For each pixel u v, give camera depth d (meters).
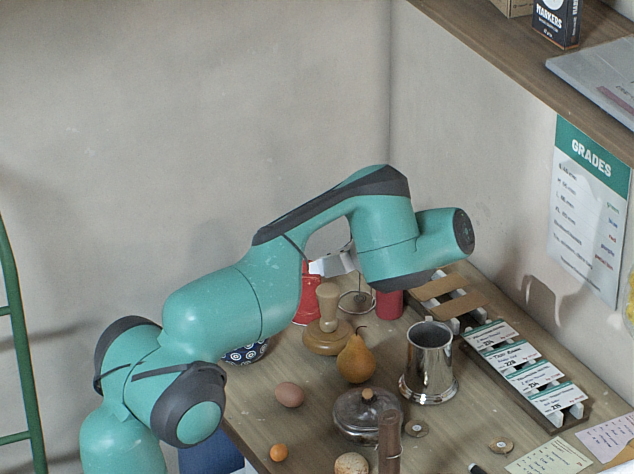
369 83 3.391
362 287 3.290
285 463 2.875
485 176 3.218
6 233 2.835
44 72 2.952
